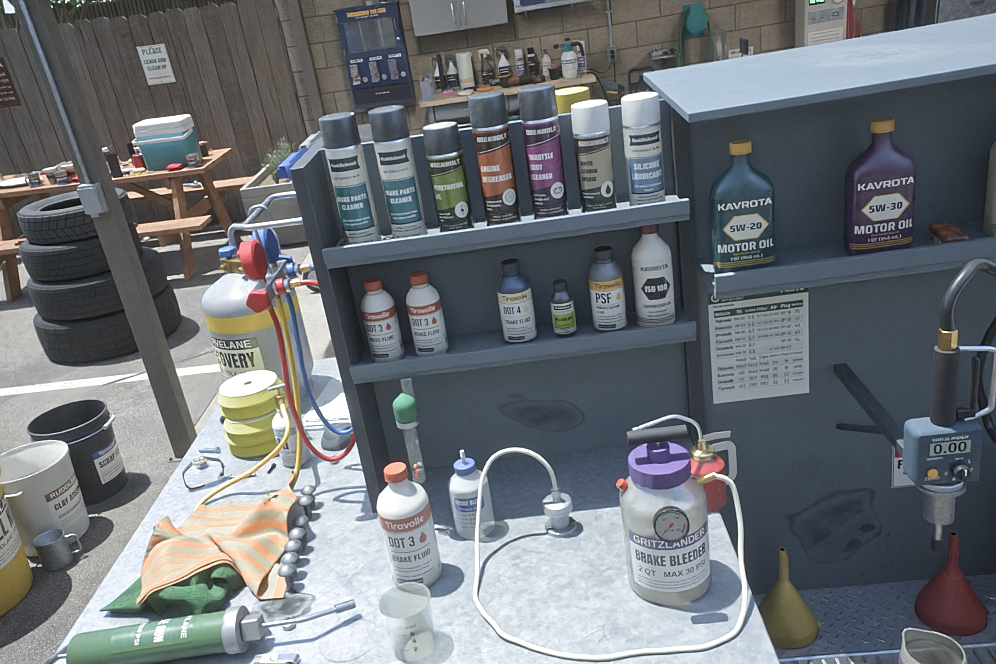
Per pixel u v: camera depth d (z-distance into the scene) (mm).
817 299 1726
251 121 7692
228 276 2198
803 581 1993
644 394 1820
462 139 1613
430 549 1513
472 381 1809
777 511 1920
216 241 7522
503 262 1633
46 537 3434
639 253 1603
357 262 1556
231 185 7444
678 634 1352
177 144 6598
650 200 1553
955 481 1359
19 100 7638
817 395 1809
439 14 7089
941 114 1588
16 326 6145
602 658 1321
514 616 1437
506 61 7391
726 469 1879
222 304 2146
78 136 3482
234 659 1446
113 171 6596
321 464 1974
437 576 1540
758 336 1756
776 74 1551
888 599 1947
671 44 7427
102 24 7398
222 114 7668
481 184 1562
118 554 3427
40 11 3308
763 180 1523
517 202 1574
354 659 1403
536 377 1805
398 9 7223
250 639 1439
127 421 4502
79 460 3708
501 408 1834
